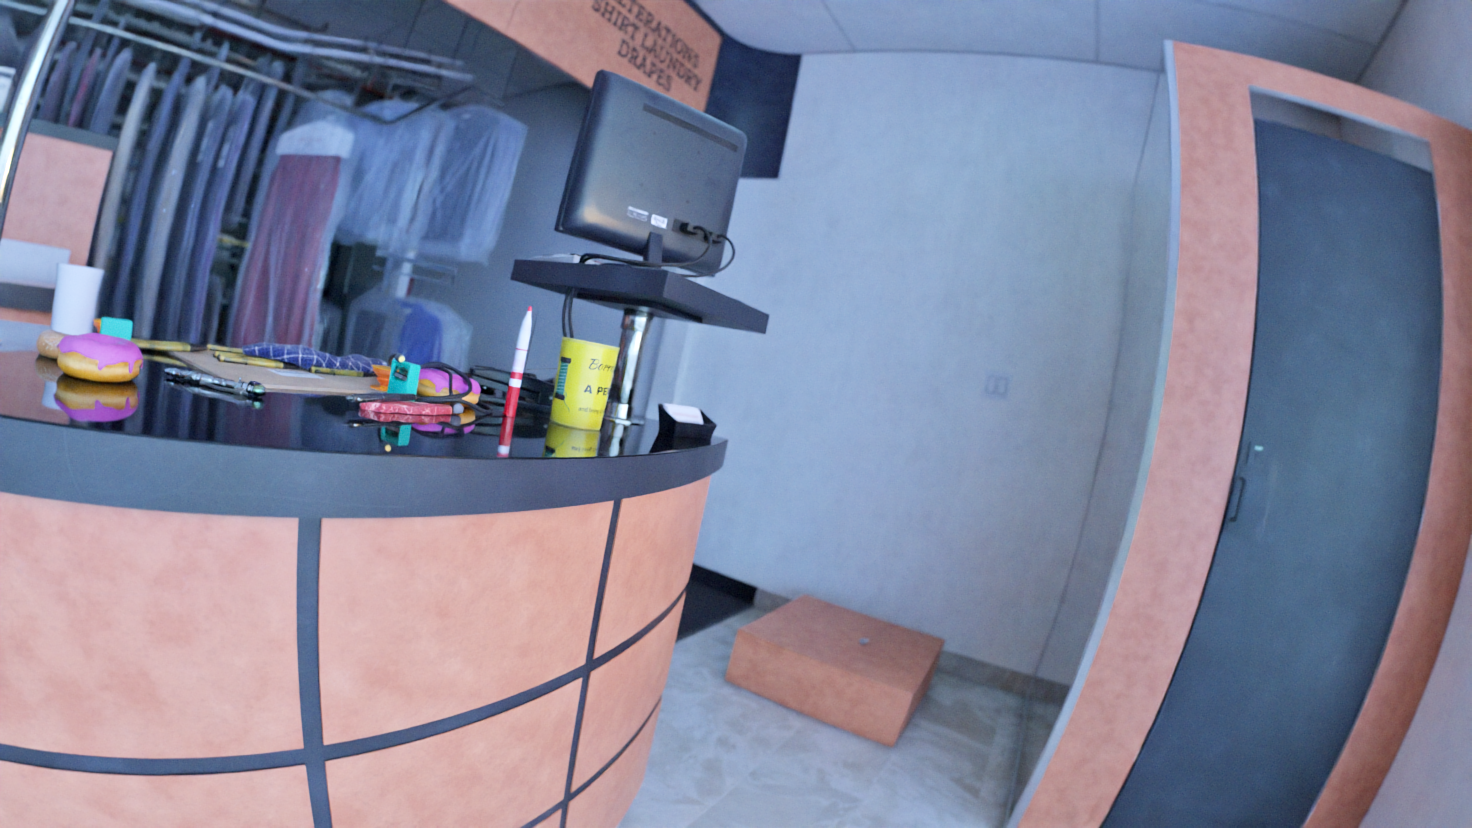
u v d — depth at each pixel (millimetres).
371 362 929
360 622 476
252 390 535
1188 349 1108
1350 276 855
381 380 789
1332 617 833
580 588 736
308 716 440
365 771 487
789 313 2867
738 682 1985
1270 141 965
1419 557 692
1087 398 2141
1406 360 756
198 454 340
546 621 686
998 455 2327
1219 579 1026
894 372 2588
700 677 2014
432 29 3096
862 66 2719
